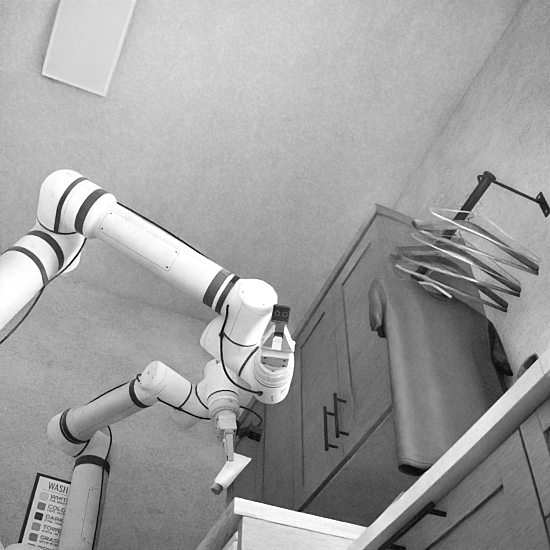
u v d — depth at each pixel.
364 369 2.117
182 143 3.099
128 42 2.785
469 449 1.017
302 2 2.671
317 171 3.185
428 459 1.517
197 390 2.130
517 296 1.969
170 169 3.188
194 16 2.713
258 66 2.854
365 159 3.139
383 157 3.130
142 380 2.087
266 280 3.618
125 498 2.837
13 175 3.212
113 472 2.905
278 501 2.439
